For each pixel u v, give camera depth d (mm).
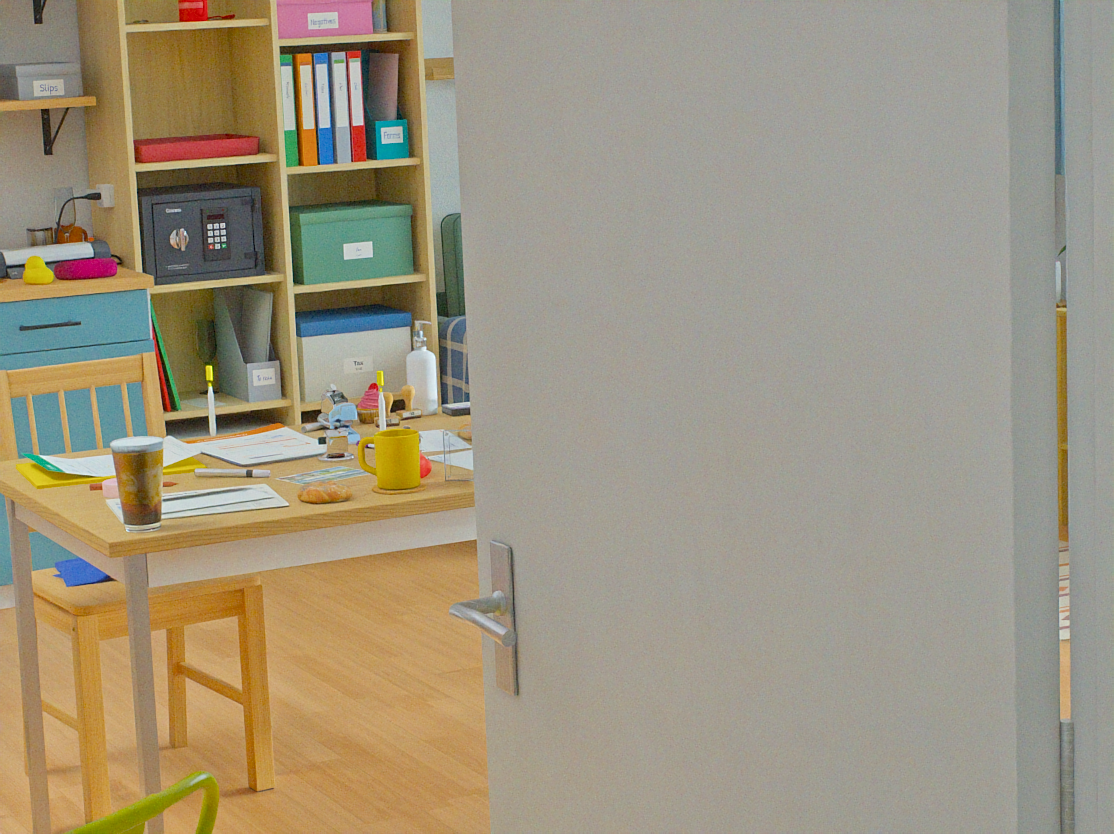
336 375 7619
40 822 5107
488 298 2543
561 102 2357
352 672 6240
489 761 2667
